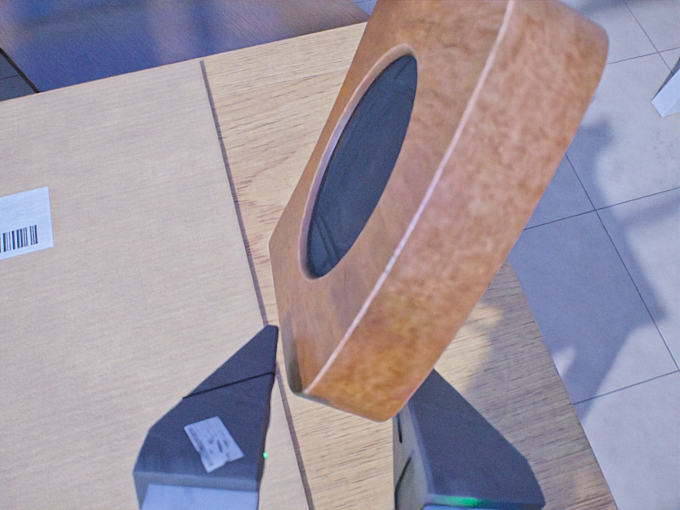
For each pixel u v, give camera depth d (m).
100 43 1.024
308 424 0.323
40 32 1.034
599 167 1.443
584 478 0.312
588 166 1.444
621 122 1.501
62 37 1.030
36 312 0.344
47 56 1.011
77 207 0.373
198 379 0.328
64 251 0.360
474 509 0.112
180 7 1.062
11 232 0.365
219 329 0.340
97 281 0.352
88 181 0.381
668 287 1.312
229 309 0.345
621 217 1.385
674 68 1.578
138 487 0.107
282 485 0.306
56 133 0.396
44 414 0.319
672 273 1.327
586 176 1.432
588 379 1.224
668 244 1.357
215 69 0.426
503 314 0.350
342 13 1.059
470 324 0.347
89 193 0.377
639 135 1.484
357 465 0.314
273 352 0.147
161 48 1.021
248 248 0.366
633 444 1.171
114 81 0.415
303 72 0.425
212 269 0.356
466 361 0.338
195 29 1.040
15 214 0.370
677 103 1.444
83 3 1.064
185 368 0.331
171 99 0.409
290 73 0.425
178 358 0.333
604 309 1.289
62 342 0.336
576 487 0.310
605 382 1.222
